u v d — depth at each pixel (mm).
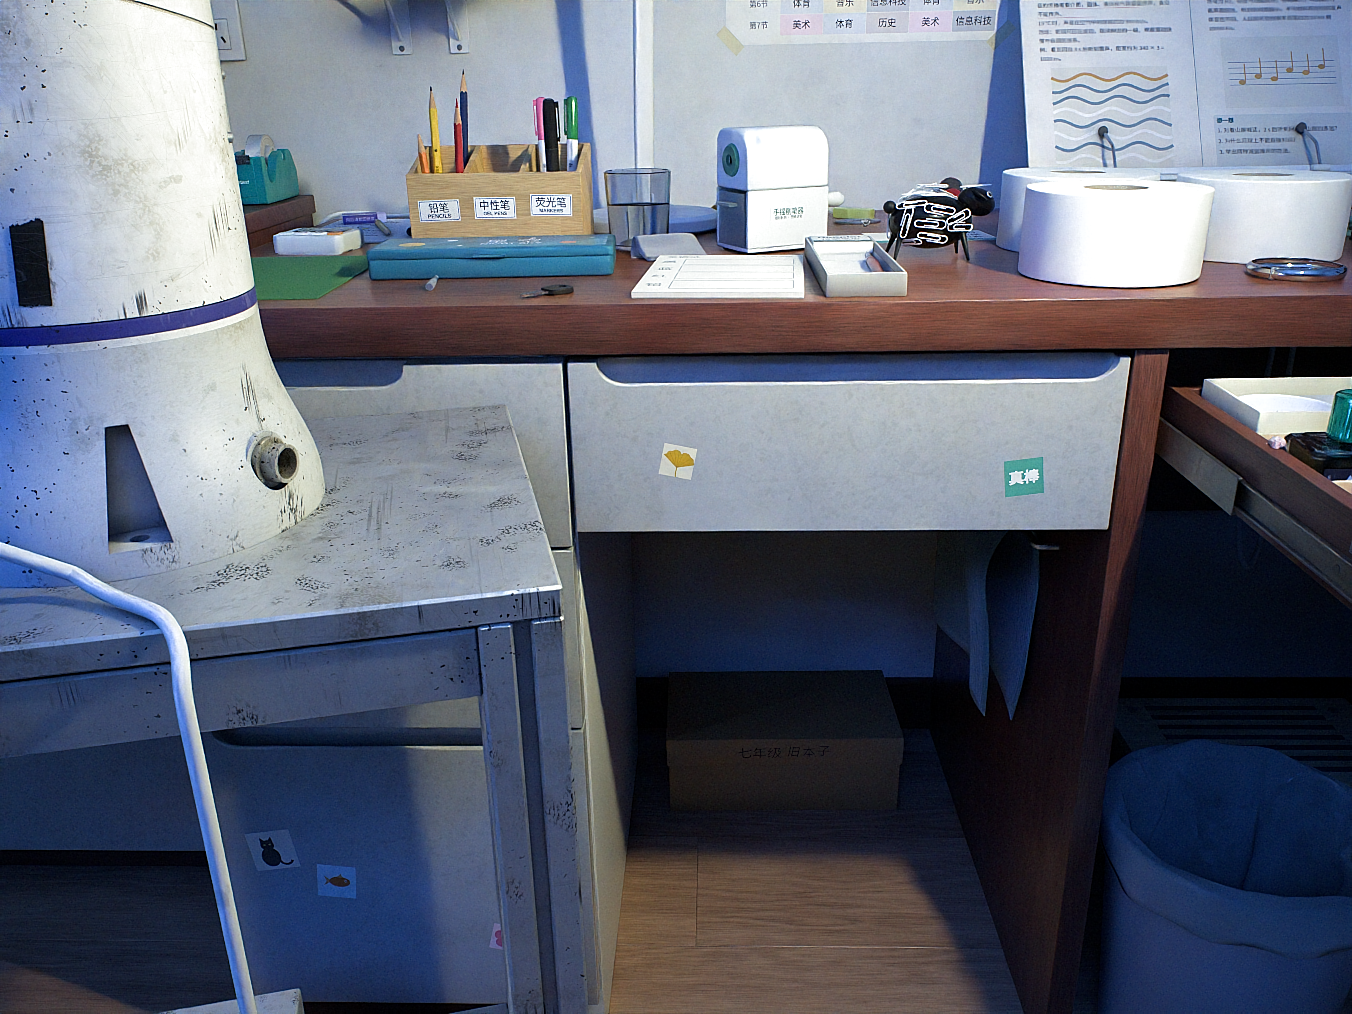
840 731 1426
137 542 525
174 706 484
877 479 861
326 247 1080
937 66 1314
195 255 522
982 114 1331
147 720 484
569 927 572
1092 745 940
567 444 866
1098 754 943
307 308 822
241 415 554
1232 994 943
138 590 507
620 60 1323
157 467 519
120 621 478
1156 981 989
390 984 1064
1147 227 815
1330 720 1477
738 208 1069
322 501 612
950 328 811
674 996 1162
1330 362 1377
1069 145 1189
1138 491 856
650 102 1204
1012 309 804
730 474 864
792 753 1419
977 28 1296
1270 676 1594
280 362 860
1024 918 1122
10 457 504
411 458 680
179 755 1251
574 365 836
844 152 1352
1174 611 1562
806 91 1329
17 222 474
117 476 527
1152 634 1576
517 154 1093
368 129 1361
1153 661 1592
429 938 1042
